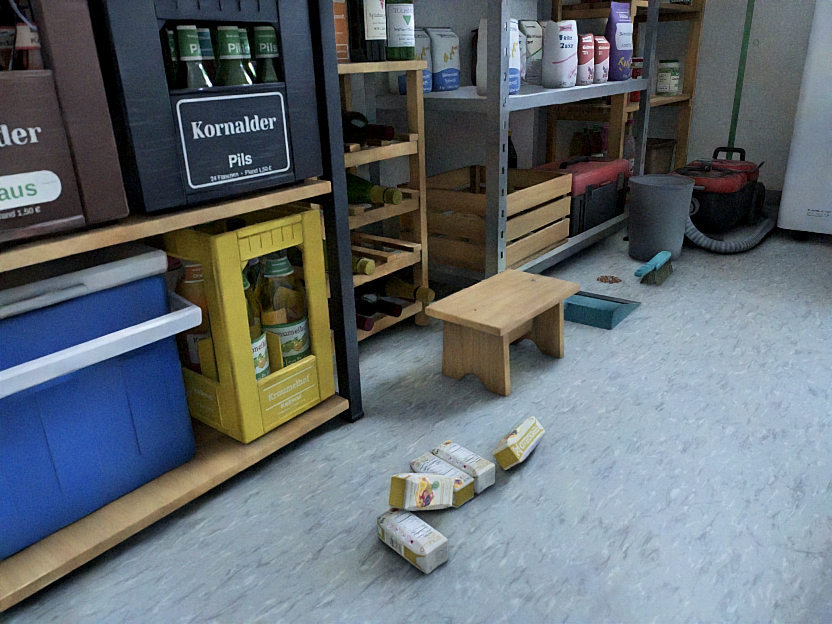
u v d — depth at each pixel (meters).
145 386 0.911
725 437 1.104
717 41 2.610
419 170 1.452
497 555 0.862
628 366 1.360
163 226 0.815
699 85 2.700
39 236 0.728
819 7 1.928
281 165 0.946
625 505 0.948
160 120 0.786
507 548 0.874
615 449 1.081
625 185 2.133
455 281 1.646
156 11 0.757
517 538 0.891
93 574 0.853
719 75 2.642
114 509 0.897
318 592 0.812
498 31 1.362
